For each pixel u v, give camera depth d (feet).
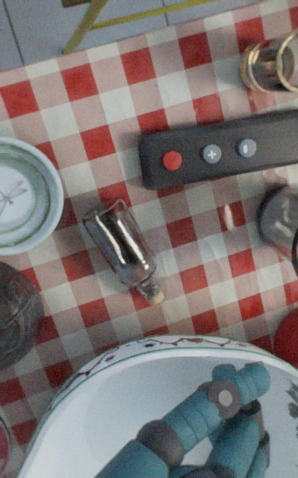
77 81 1.224
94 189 1.315
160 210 1.374
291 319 1.539
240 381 0.702
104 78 1.236
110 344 1.467
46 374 1.450
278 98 1.350
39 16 3.320
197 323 1.510
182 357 1.483
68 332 1.425
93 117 1.259
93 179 1.307
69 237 1.340
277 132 1.317
